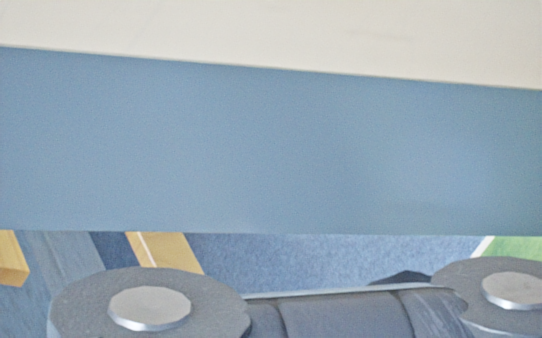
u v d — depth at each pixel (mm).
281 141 178
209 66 166
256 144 177
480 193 200
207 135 173
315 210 189
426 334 128
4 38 143
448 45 169
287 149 180
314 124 179
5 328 2132
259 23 155
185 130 171
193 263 1666
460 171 195
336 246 1951
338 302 129
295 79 172
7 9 141
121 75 161
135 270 133
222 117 172
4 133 160
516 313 131
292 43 159
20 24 143
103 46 149
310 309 128
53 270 2291
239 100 171
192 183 177
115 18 147
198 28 152
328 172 185
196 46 154
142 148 170
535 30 173
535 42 174
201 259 2179
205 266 2168
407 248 1847
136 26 149
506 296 132
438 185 196
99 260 2383
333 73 165
